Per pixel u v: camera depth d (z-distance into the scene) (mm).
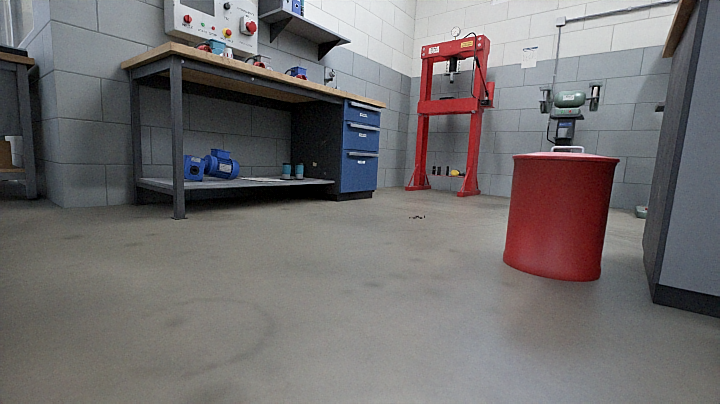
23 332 623
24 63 1940
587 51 3286
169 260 1066
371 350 619
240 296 825
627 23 3082
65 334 623
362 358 593
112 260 1040
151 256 1097
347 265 1103
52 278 879
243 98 2543
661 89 2971
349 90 3580
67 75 1794
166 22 2098
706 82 808
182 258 1092
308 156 2843
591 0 3237
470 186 3700
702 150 821
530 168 1100
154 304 760
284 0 2460
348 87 3562
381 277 1006
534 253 1097
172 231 1446
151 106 2125
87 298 774
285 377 532
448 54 3708
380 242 1431
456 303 845
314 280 955
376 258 1197
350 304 810
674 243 865
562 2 3386
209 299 799
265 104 2701
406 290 914
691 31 877
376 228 1717
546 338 694
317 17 3109
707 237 827
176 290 841
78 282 861
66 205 1856
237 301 796
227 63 1757
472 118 3630
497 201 3284
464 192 3574
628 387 549
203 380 516
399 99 4365
